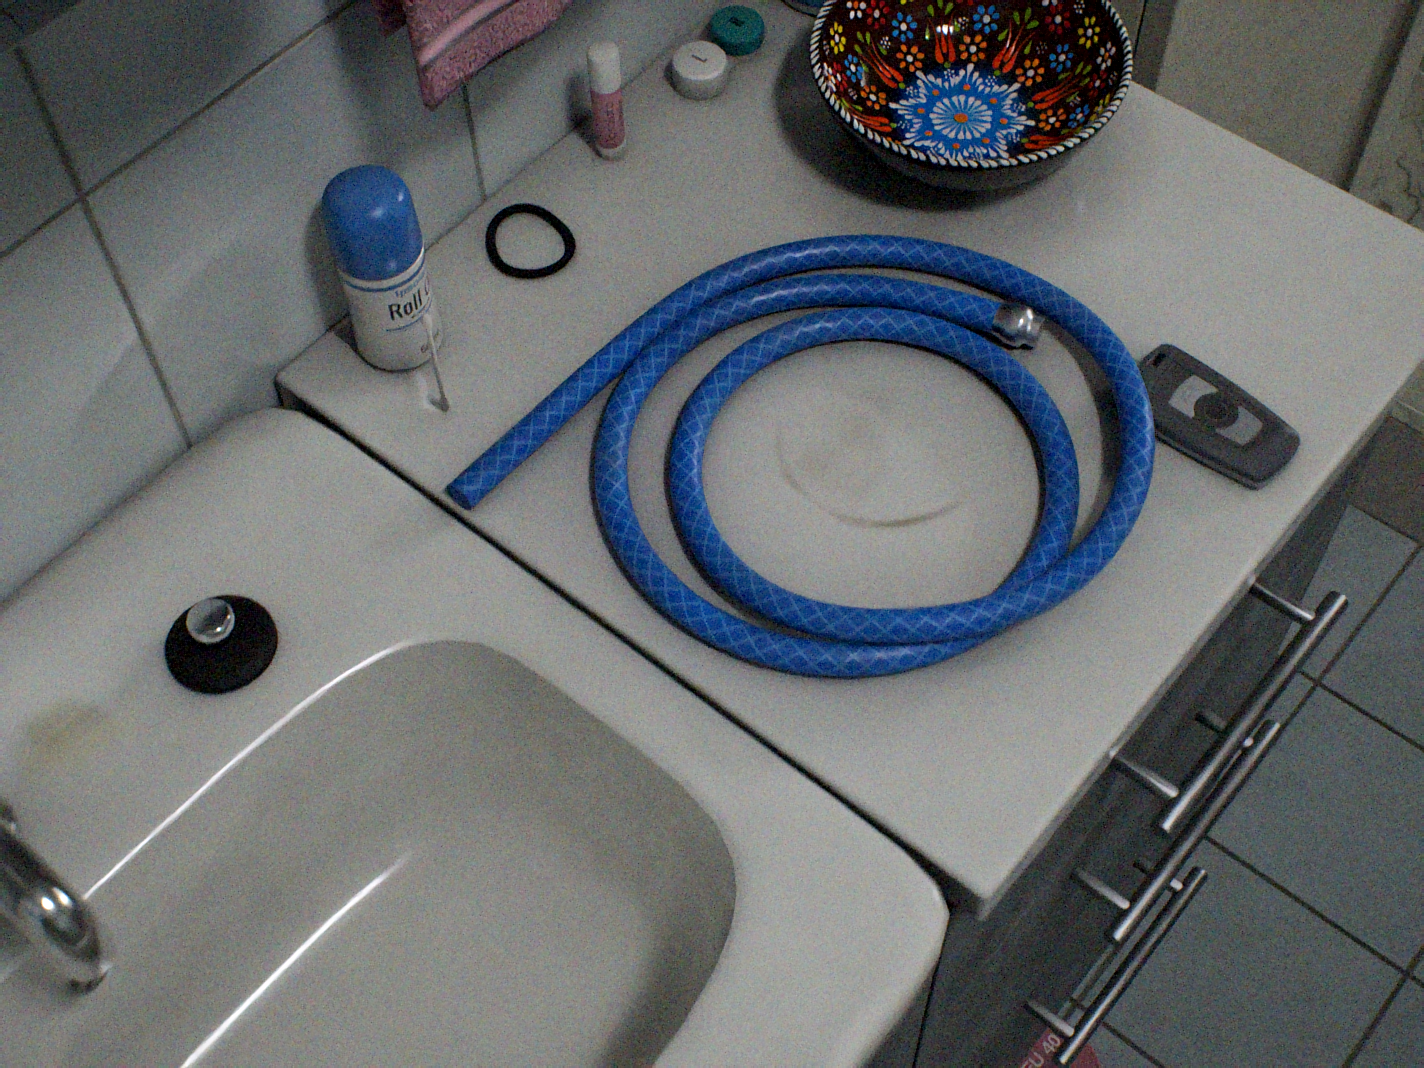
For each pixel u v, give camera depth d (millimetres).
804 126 979
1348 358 888
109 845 760
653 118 984
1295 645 935
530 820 882
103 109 722
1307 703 1732
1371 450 1044
